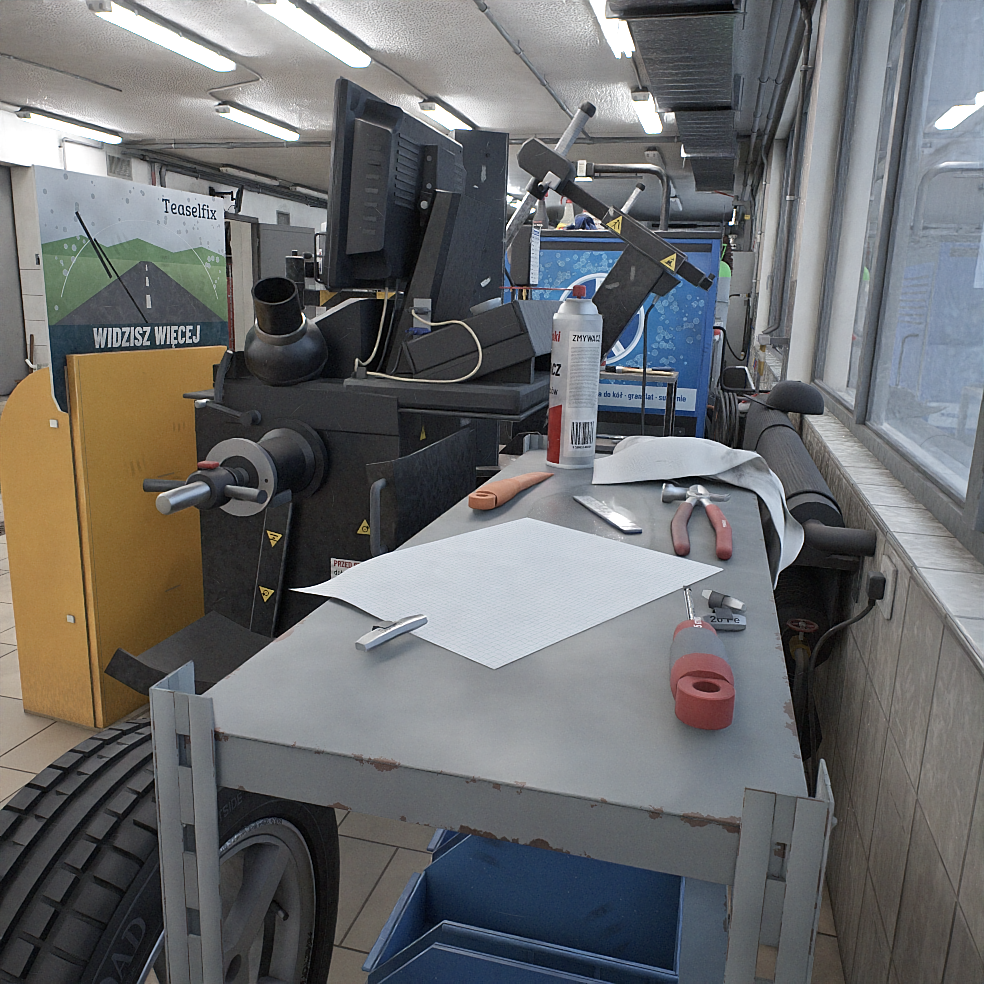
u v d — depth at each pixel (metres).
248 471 1.695
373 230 1.780
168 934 0.447
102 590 2.080
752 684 0.487
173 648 1.827
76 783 0.845
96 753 0.906
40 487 2.037
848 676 1.650
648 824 0.366
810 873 0.347
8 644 2.639
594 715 0.444
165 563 2.275
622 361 4.094
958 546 1.327
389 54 5.435
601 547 0.743
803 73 3.740
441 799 0.391
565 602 0.606
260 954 1.115
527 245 3.258
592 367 1.065
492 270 2.731
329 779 0.405
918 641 1.161
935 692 1.059
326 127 7.926
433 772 0.389
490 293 2.746
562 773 0.389
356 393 1.831
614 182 10.980
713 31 4.133
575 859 0.753
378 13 4.646
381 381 1.822
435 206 1.866
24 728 2.145
